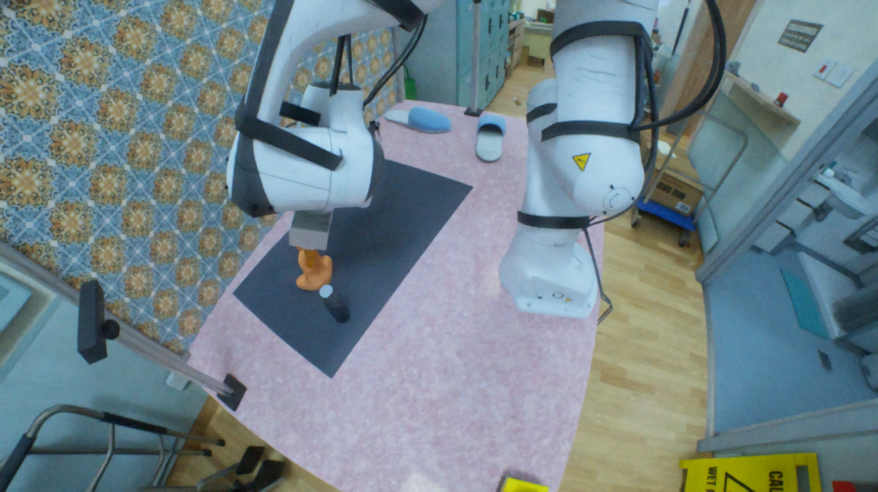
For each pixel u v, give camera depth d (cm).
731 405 96.6
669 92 216.2
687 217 151.8
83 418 44.9
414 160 86.2
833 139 48.2
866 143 71.1
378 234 69.5
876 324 72.1
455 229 69.8
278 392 48.3
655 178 147.2
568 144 28.5
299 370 51.1
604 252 157.5
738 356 111.2
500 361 51.9
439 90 169.9
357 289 61.1
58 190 20.0
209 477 63.2
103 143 24.5
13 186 14.4
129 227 33.4
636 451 94.8
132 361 63.8
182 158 40.3
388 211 73.7
